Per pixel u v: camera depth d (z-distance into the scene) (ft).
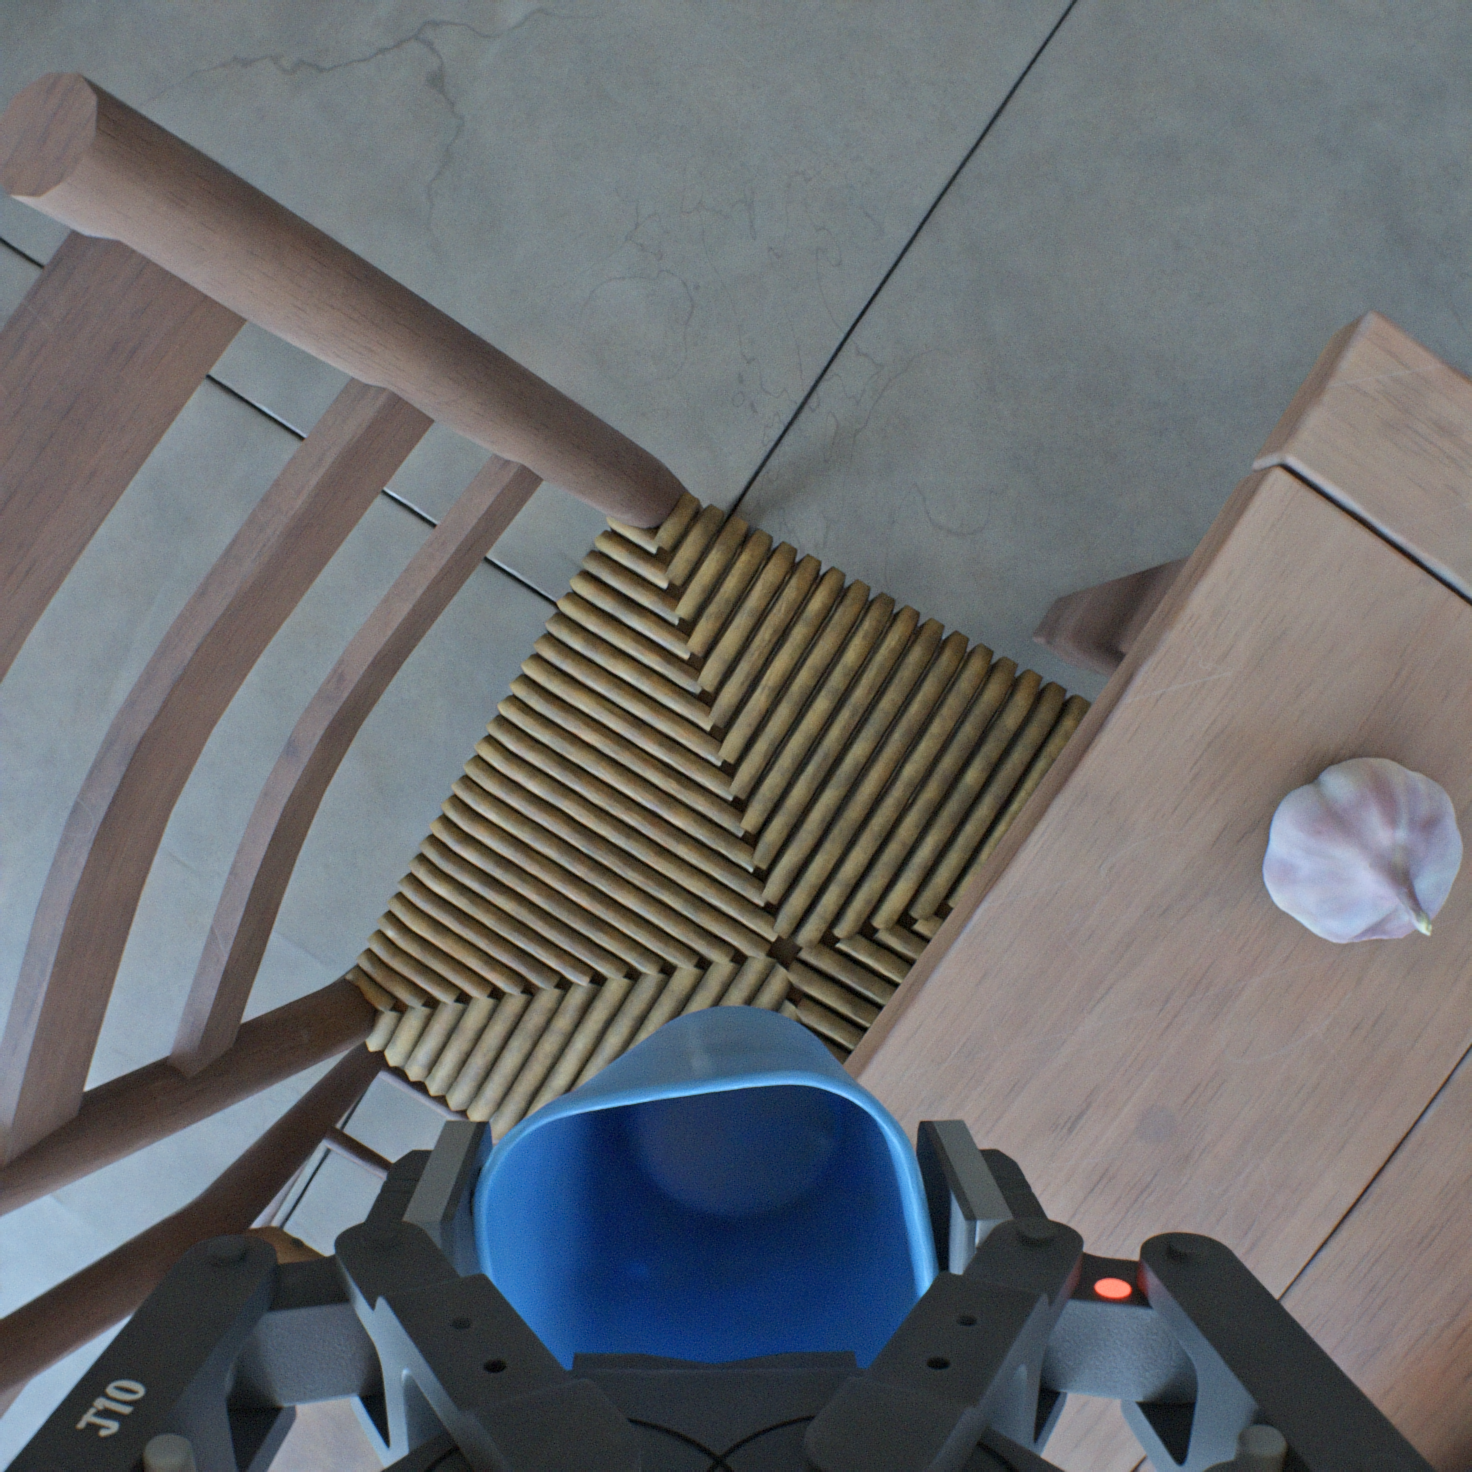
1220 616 1.249
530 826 2.303
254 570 1.298
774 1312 0.744
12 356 0.835
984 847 2.242
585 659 2.287
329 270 1.045
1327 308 3.541
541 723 2.289
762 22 3.606
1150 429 3.613
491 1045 2.334
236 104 3.748
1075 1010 1.290
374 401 1.277
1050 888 1.283
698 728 2.275
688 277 3.684
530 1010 2.329
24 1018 1.357
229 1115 4.005
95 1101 1.603
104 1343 4.128
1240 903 1.268
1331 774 1.177
